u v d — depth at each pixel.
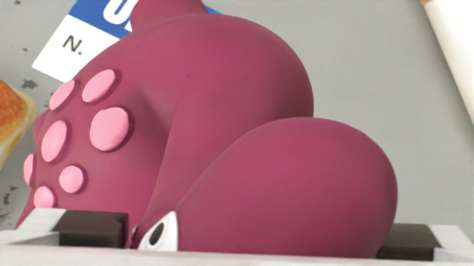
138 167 0.207
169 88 0.201
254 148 0.138
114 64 0.215
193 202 0.140
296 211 0.131
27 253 0.108
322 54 0.517
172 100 0.201
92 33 0.511
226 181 0.137
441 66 0.520
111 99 0.210
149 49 0.210
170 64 0.204
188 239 0.138
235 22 0.216
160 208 0.161
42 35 0.510
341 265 0.109
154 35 0.214
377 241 0.138
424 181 0.517
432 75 0.520
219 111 0.189
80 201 0.216
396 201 0.140
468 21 0.474
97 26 0.511
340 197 0.132
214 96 0.193
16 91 0.490
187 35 0.209
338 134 0.138
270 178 0.133
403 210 0.516
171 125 0.202
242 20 0.220
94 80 0.212
